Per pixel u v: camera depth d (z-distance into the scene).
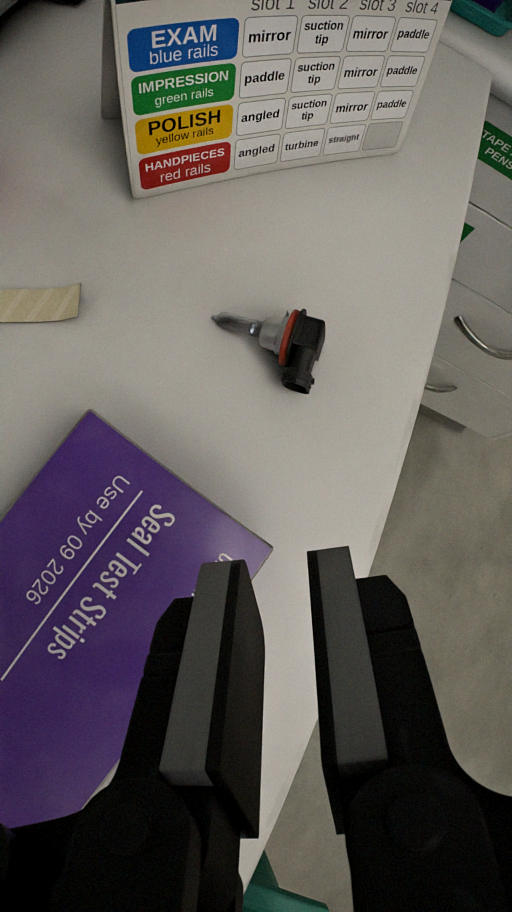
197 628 0.061
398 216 0.279
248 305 0.246
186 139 0.221
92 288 0.230
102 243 0.235
